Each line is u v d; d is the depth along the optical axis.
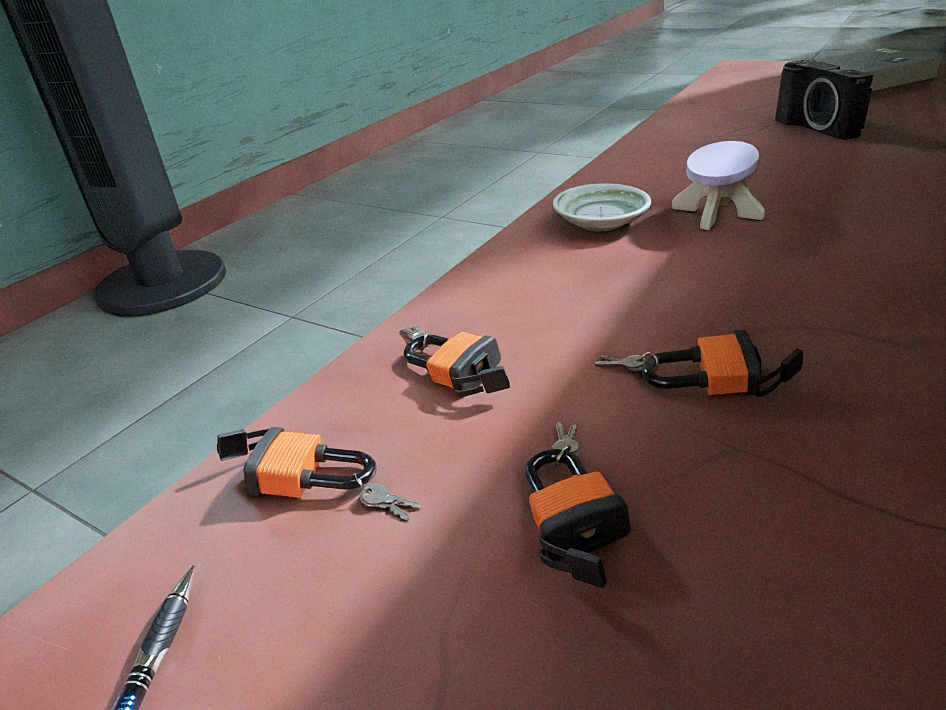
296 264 1.750
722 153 0.662
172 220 1.629
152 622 0.322
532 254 0.642
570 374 0.476
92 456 1.168
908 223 0.625
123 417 1.255
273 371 1.339
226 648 0.319
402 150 2.503
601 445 0.412
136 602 0.346
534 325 0.535
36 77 1.413
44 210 1.588
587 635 0.308
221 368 1.366
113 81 1.423
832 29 3.654
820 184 0.721
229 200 2.014
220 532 0.381
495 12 2.974
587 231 0.674
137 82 1.706
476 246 1.742
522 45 3.227
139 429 1.220
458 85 2.865
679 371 0.467
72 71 1.361
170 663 0.315
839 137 0.832
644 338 0.505
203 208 1.945
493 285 0.597
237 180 2.028
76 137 1.473
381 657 0.308
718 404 0.434
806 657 0.290
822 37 3.505
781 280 0.559
